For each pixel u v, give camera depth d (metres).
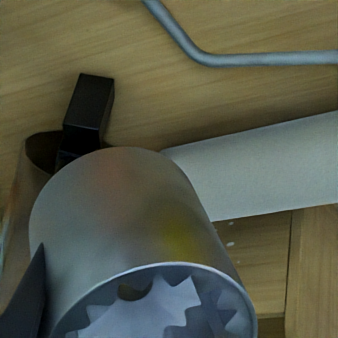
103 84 0.399
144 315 0.160
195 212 0.155
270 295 0.410
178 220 0.145
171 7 0.348
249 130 0.411
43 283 0.139
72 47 0.386
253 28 0.352
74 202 0.154
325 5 0.331
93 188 0.155
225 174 0.395
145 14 0.355
